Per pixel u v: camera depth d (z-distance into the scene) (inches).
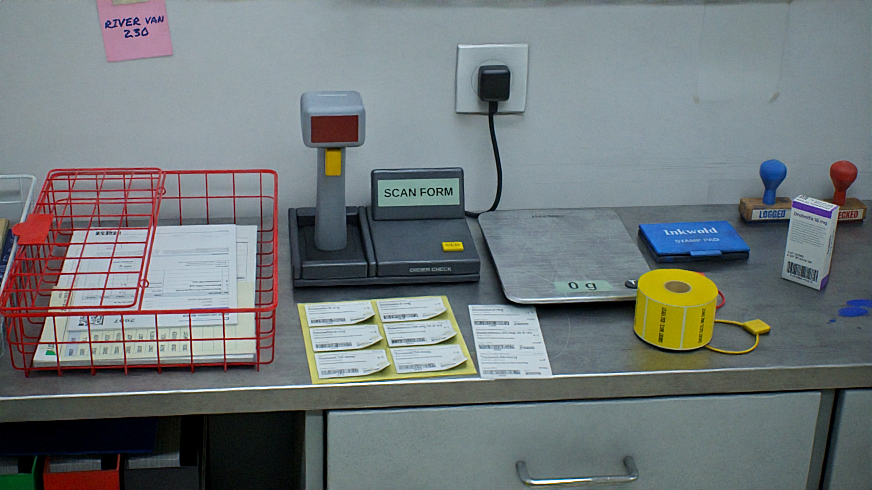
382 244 59.79
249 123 63.39
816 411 54.27
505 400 52.51
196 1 60.87
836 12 64.23
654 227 63.32
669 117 65.47
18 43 60.78
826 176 67.60
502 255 60.08
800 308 57.63
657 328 54.05
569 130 65.20
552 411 52.98
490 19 62.61
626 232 62.46
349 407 51.92
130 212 64.52
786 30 64.33
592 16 63.06
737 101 65.51
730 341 54.99
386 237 60.44
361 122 56.15
